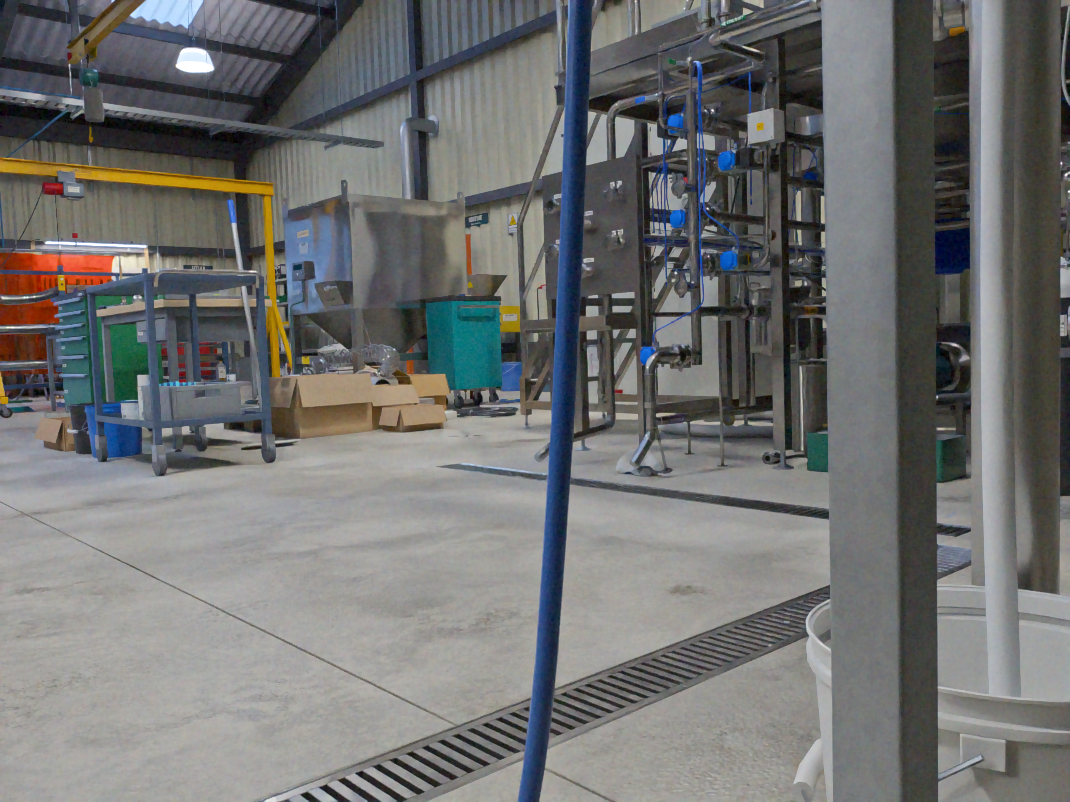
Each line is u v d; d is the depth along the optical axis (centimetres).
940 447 295.7
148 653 154.2
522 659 144.8
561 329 49.5
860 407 45.1
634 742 113.5
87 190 1408.9
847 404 45.7
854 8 43.9
